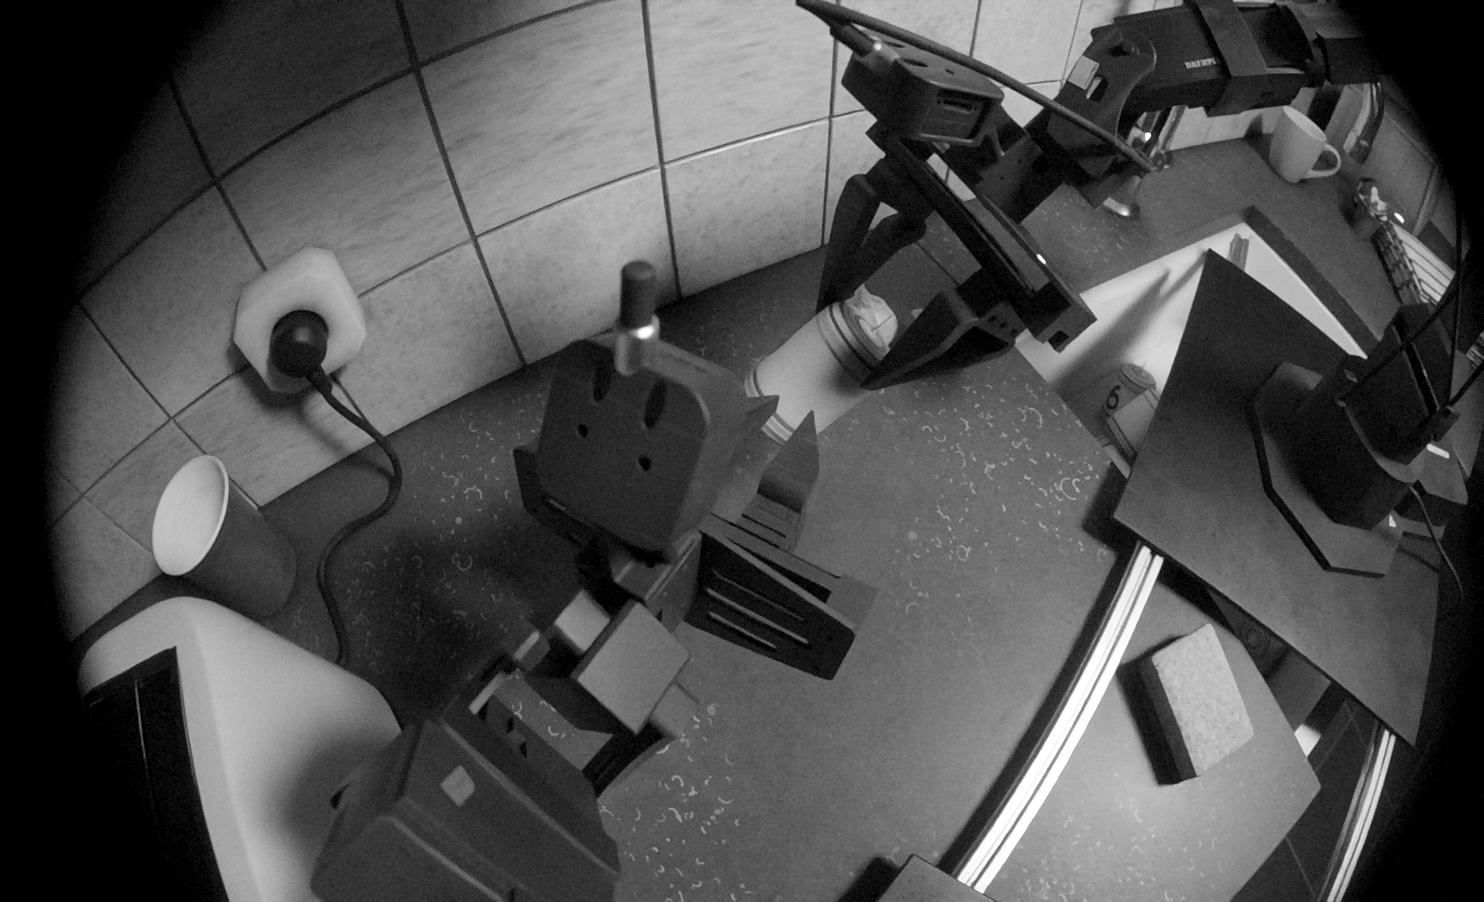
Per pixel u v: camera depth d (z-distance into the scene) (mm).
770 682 379
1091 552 420
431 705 363
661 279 501
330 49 227
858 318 350
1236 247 576
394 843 92
